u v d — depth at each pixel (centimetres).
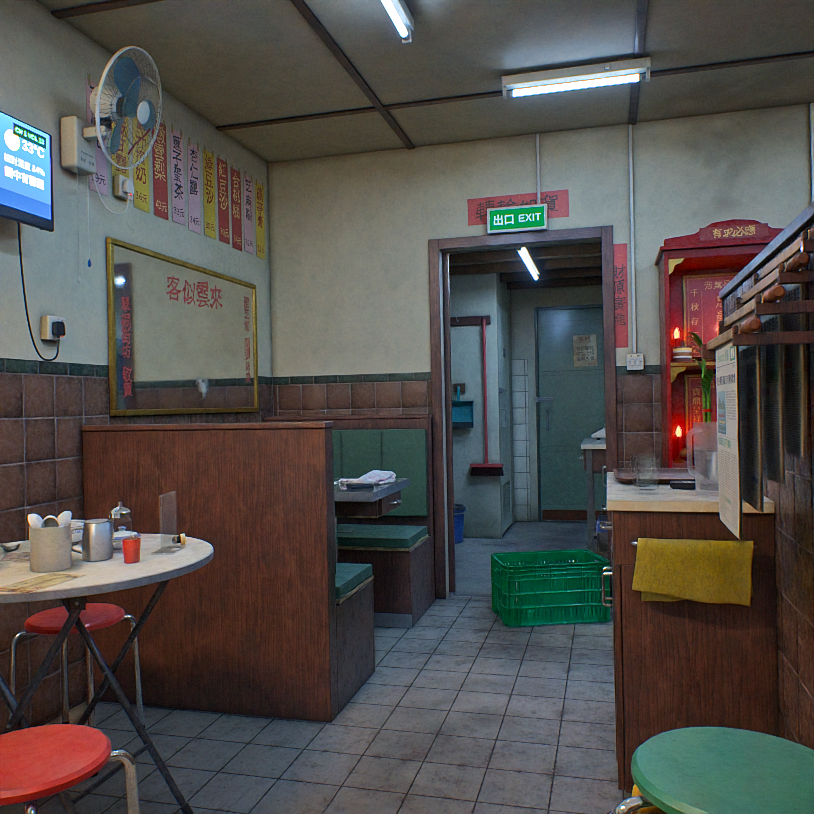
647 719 202.1
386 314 441.5
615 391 407.8
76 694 286.4
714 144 395.2
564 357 700.0
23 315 264.1
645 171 404.1
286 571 270.6
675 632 200.2
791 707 179.7
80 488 290.8
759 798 99.4
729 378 159.5
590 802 210.5
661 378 397.1
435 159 433.3
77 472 289.4
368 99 367.0
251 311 431.6
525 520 710.2
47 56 278.0
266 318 453.4
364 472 425.8
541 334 705.2
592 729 257.2
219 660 277.7
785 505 181.6
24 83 266.7
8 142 242.3
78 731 157.8
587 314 694.4
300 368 455.6
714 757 111.1
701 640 198.5
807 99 378.3
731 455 159.4
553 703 280.1
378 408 443.4
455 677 308.8
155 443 283.8
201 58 320.4
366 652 306.6
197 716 275.0
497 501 621.5
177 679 282.2
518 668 317.7
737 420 150.9
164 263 347.2
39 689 268.0
